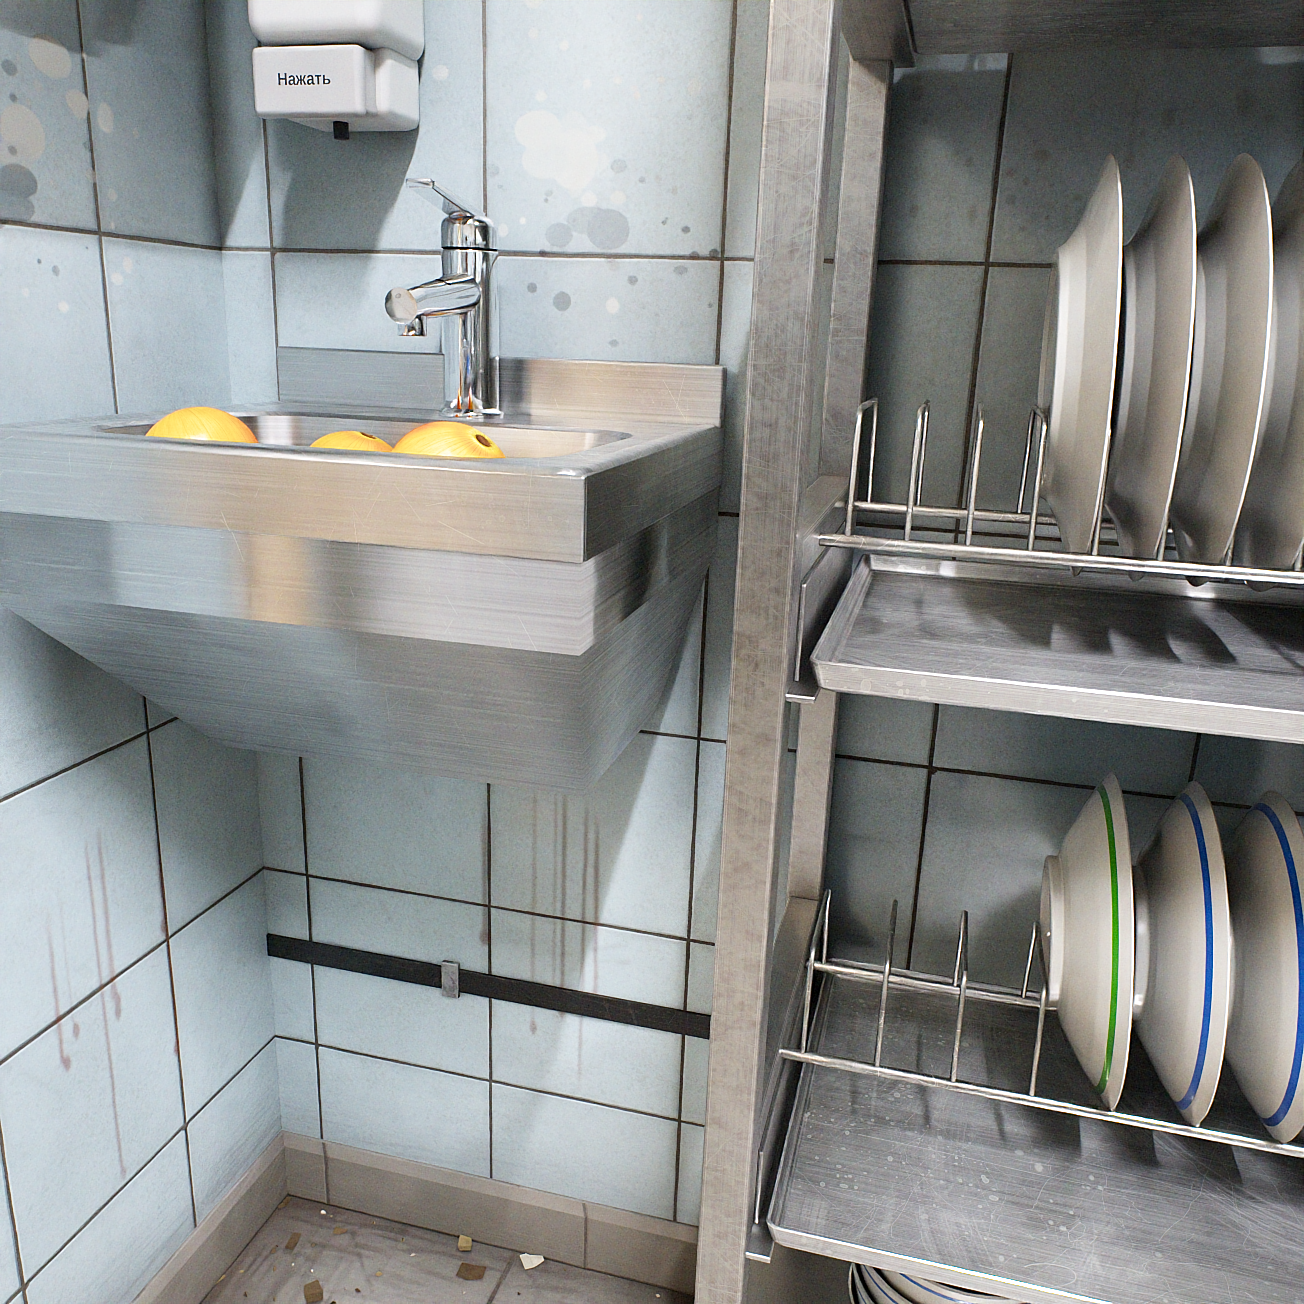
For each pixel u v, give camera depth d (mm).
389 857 1121
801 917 938
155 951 1011
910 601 795
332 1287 1151
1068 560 628
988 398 863
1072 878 722
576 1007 1105
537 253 924
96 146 844
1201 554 635
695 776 1010
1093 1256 695
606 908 1071
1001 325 847
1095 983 683
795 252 528
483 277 871
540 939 1099
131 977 983
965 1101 833
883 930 1002
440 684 688
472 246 862
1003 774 937
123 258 883
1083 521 620
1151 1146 793
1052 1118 818
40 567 692
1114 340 558
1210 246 606
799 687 605
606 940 1080
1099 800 740
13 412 796
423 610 630
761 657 585
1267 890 681
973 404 867
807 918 937
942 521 896
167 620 689
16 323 791
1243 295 562
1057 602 808
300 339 999
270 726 824
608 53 869
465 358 884
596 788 1040
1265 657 682
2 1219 868
